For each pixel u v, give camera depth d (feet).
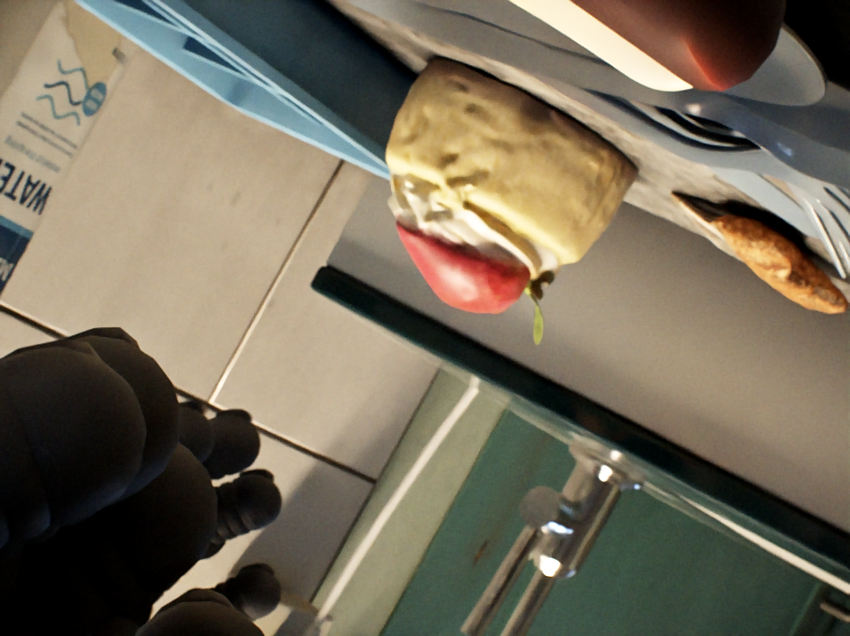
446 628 4.699
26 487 0.425
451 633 4.729
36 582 0.543
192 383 3.528
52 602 0.544
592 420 2.363
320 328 3.758
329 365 3.830
